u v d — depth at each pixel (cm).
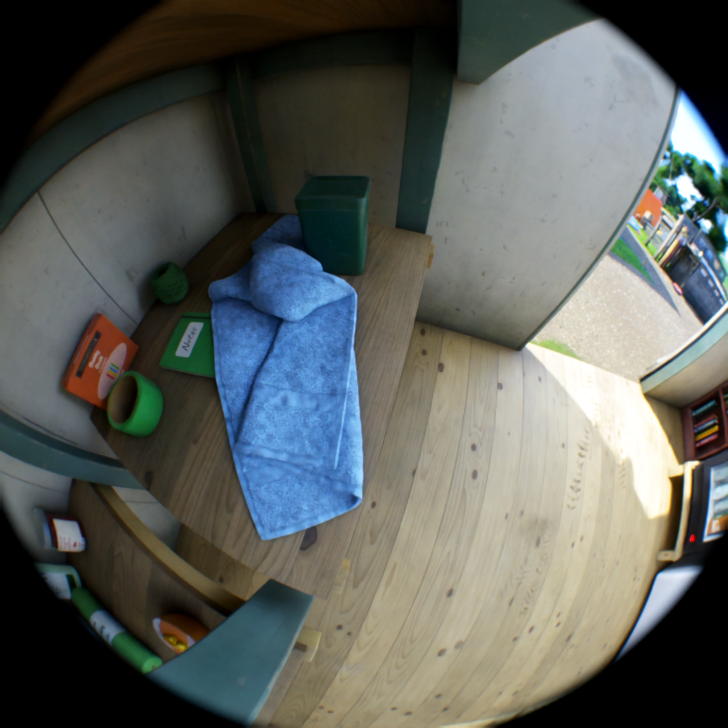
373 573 45.7
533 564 42.0
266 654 6.2
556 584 34.8
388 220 57.8
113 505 17.0
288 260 33.1
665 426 58.7
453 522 53.6
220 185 41.8
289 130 40.4
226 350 28.6
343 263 36.0
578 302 103.1
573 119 19.5
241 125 31.5
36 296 9.3
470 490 58.5
